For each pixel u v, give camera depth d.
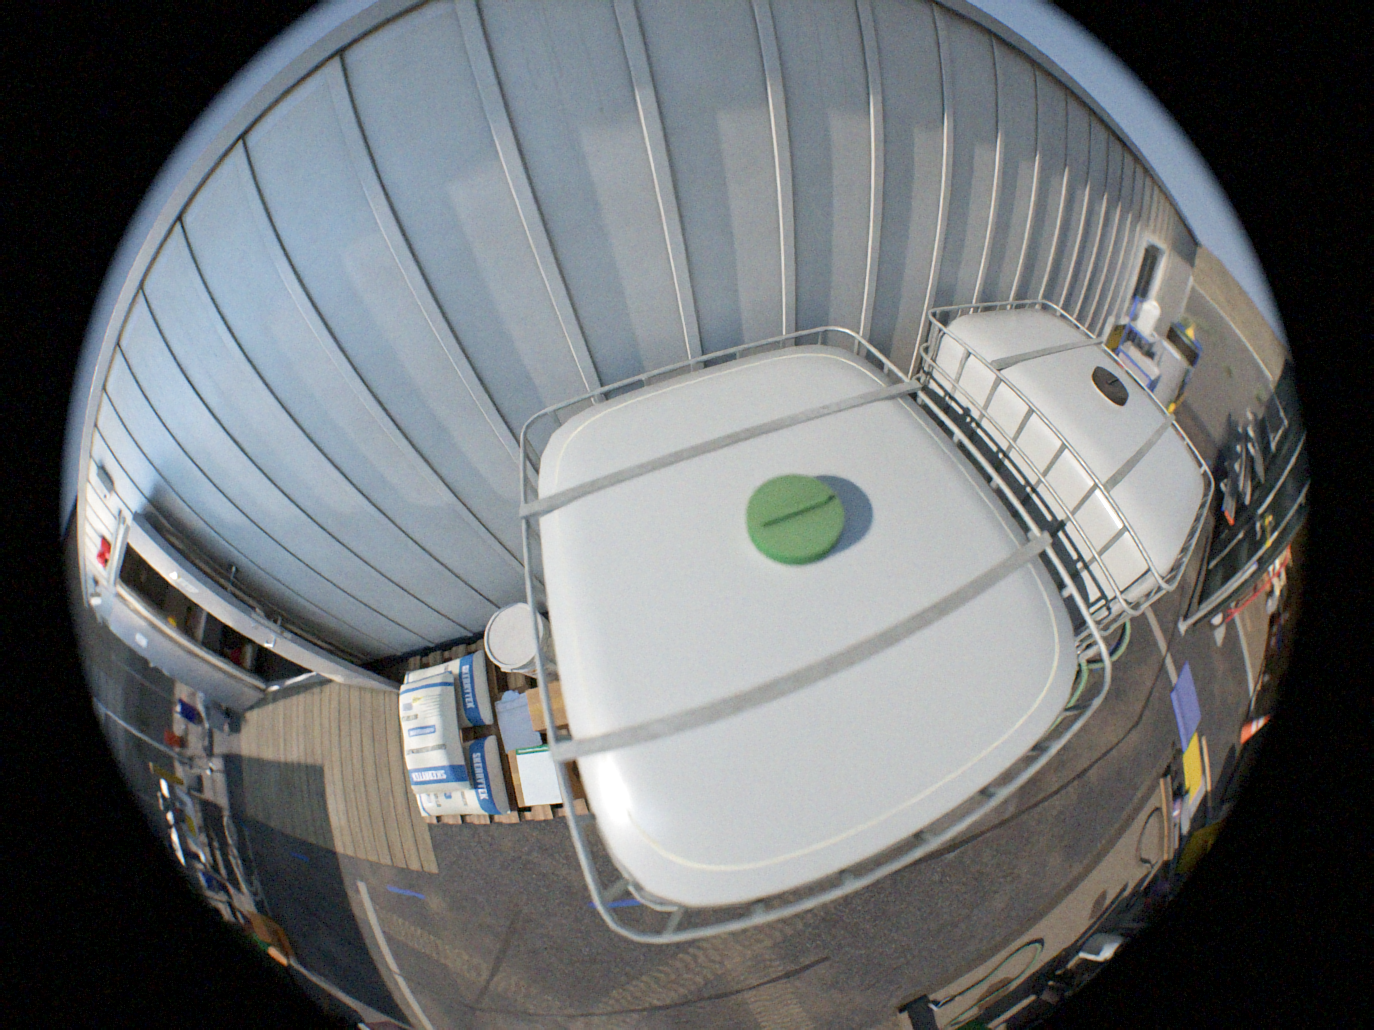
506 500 1.308
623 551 0.691
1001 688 0.434
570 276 0.810
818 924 0.963
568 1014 0.637
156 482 0.453
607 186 0.661
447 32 0.213
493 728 1.619
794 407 0.835
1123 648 1.138
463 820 1.334
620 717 0.528
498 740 1.581
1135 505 0.524
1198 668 0.763
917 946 0.720
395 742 1.694
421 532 1.278
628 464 0.810
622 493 0.768
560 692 1.583
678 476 0.768
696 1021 0.629
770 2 0.298
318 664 1.475
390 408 0.881
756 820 0.412
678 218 0.757
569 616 0.646
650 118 0.543
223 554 0.877
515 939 0.978
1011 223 0.862
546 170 0.588
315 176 0.333
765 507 0.637
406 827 1.359
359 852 1.182
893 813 0.383
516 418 1.073
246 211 0.258
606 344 0.988
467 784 1.279
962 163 0.680
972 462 1.092
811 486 0.647
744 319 1.044
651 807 0.445
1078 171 0.578
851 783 0.417
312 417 0.772
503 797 1.351
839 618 0.557
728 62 0.452
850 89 0.513
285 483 0.863
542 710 1.539
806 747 0.460
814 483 0.650
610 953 0.959
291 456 0.814
